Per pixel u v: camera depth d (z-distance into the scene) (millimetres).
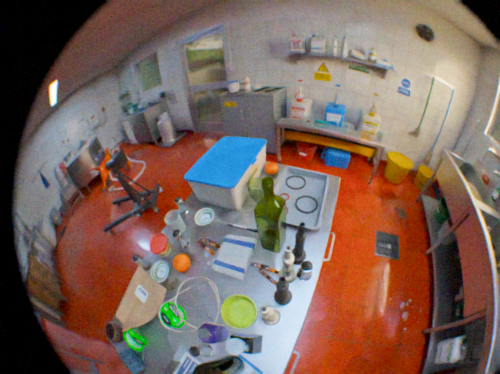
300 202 768
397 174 2000
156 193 1858
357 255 1490
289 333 432
